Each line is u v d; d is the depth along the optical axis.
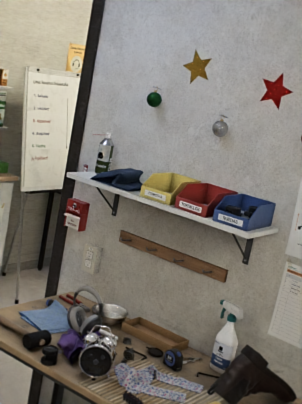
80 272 3.009
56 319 2.659
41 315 2.671
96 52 2.878
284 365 2.444
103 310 2.823
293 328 2.413
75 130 2.963
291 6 2.354
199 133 2.604
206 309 2.628
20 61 4.941
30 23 4.920
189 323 2.678
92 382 2.228
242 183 2.505
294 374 2.422
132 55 2.774
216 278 2.575
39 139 4.811
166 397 2.213
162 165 2.715
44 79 4.784
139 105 2.766
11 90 4.948
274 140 2.419
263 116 2.440
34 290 5.151
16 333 2.491
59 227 3.051
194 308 2.661
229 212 2.340
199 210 2.375
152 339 2.601
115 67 2.830
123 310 2.807
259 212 2.316
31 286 5.222
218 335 2.475
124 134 2.820
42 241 5.563
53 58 5.189
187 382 2.343
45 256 5.720
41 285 5.282
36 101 4.747
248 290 2.514
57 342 2.377
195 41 2.592
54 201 5.626
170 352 2.433
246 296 2.520
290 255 2.398
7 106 4.958
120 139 2.835
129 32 2.776
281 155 2.406
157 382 2.311
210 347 2.626
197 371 2.456
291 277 2.408
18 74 4.959
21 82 5.002
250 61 2.459
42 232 5.612
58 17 5.117
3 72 4.668
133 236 2.801
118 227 2.866
